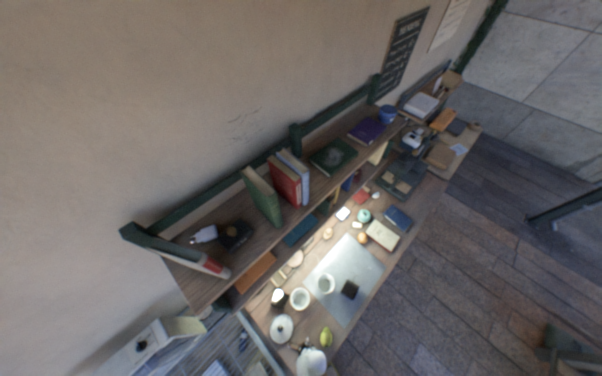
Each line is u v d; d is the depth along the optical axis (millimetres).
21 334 499
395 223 1399
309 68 687
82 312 593
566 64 2375
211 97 499
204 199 625
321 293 1150
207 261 442
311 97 788
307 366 783
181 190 596
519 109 2893
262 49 523
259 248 630
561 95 2542
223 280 574
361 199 1499
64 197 401
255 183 519
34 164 344
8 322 461
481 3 1742
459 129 2003
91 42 311
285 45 566
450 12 1307
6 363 514
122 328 771
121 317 730
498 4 2065
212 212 696
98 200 449
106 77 346
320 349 1006
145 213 554
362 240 1285
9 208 353
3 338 473
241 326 1463
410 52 1212
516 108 2909
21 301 455
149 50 365
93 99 350
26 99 298
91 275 544
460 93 3276
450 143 1939
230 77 504
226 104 540
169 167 526
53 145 347
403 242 1345
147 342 726
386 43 965
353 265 1246
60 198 397
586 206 1970
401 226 1387
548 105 2671
